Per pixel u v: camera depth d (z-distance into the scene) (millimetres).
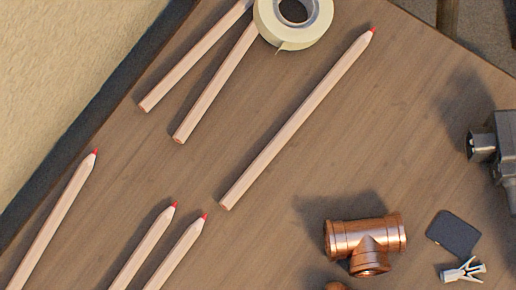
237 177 822
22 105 740
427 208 819
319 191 821
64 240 805
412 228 814
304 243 808
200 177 822
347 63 843
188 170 823
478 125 840
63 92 794
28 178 835
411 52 856
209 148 829
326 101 842
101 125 834
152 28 885
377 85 847
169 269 792
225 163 825
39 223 808
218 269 801
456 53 857
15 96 721
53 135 828
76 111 842
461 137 836
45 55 725
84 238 805
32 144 800
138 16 839
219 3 865
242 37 848
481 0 1778
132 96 840
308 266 803
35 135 795
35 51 706
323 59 853
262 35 848
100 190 817
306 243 808
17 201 843
